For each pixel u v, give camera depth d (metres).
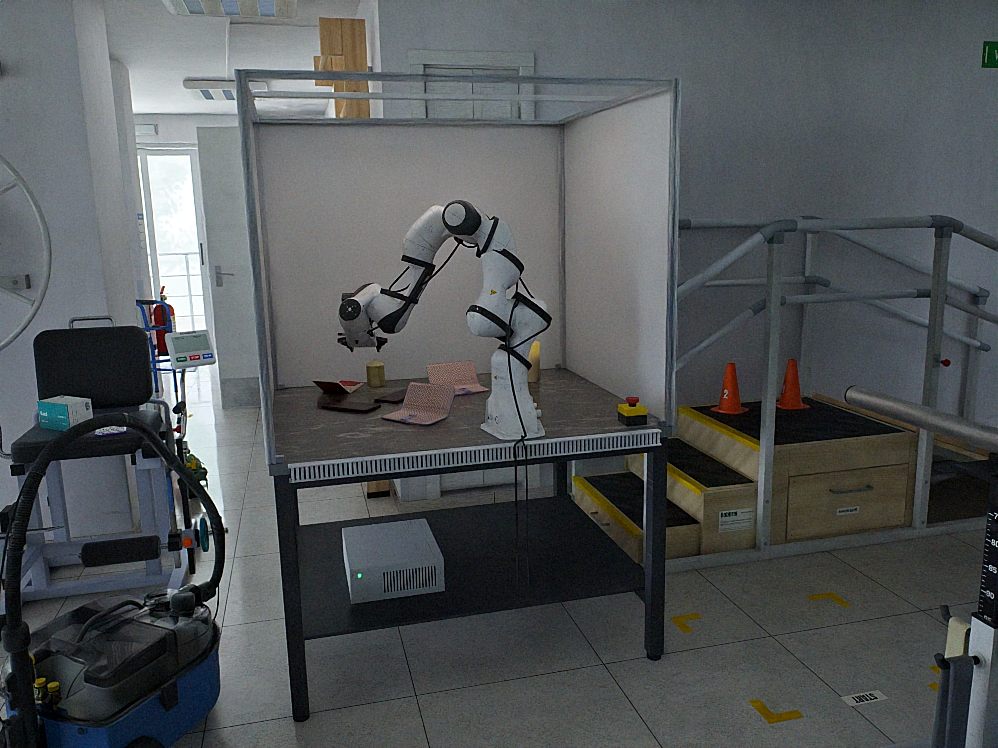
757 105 3.865
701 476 3.366
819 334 4.182
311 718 2.291
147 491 3.044
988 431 1.446
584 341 3.076
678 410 3.956
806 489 3.284
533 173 3.151
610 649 2.614
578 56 3.608
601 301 2.878
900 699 2.315
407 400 2.642
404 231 3.064
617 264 2.714
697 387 4.060
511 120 3.072
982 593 1.476
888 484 3.383
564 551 2.813
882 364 4.313
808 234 4.011
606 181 2.756
